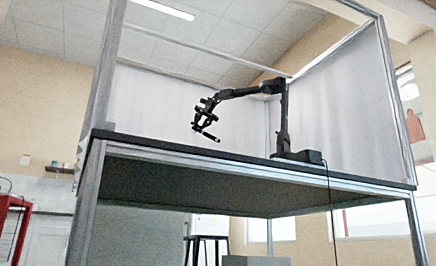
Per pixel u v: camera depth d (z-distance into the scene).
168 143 0.901
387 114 1.558
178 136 2.181
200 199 1.702
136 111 2.103
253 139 2.458
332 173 1.146
